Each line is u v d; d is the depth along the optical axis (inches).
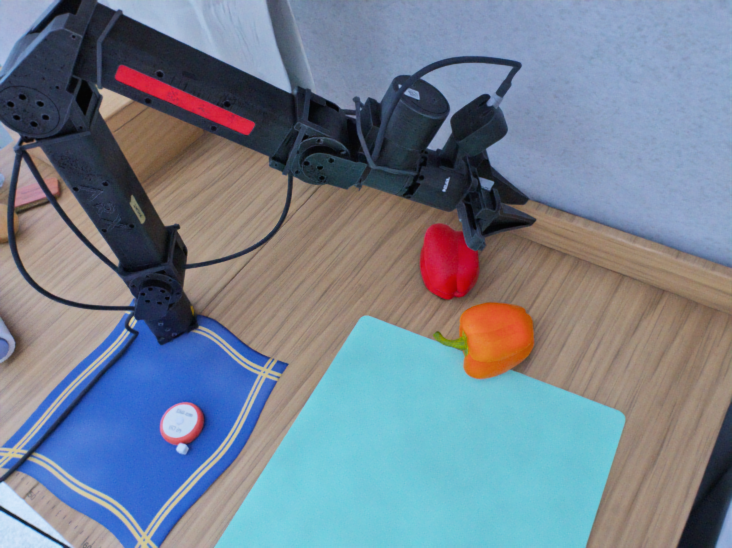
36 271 36.52
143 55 20.18
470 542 23.81
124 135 37.81
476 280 30.33
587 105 26.76
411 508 24.92
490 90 29.22
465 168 25.71
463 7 26.92
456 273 29.42
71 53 19.10
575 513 23.95
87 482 27.60
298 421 28.02
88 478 27.72
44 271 36.43
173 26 28.28
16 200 40.42
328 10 31.63
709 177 25.80
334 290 32.56
